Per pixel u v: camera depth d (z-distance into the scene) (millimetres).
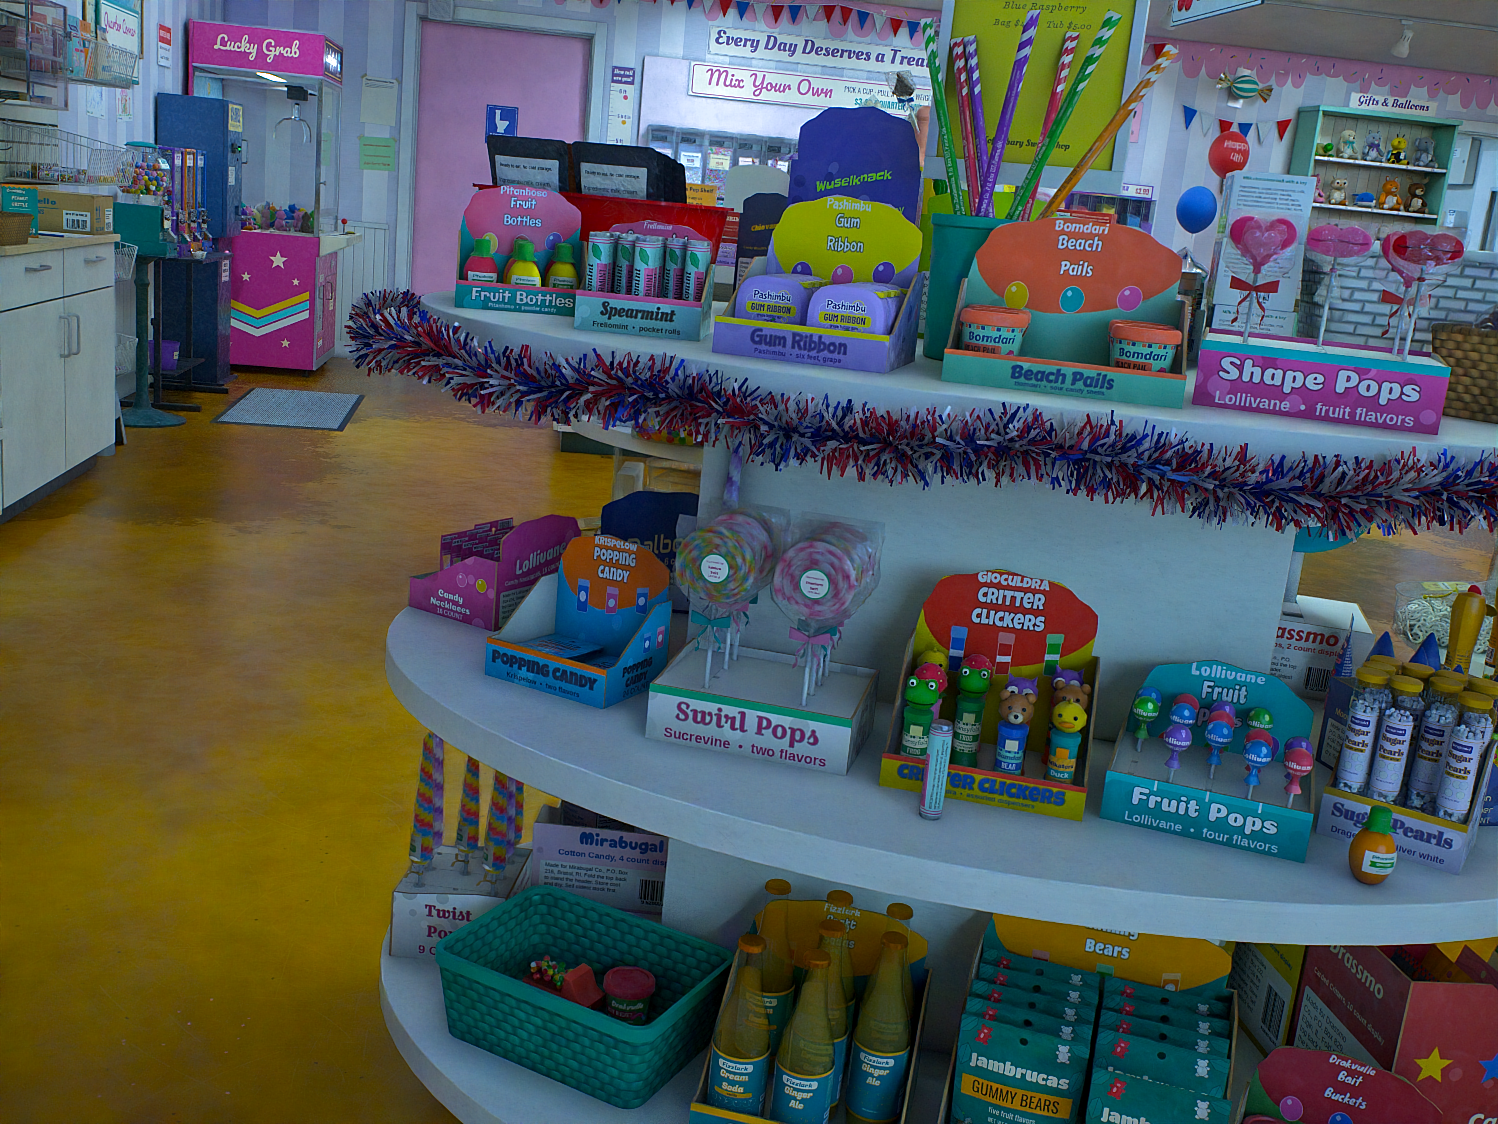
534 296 1644
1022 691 1486
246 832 2690
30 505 4915
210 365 7830
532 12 9154
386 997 1801
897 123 1757
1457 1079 1584
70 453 5087
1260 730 1421
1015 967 1647
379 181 9280
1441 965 1743
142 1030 2056
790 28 9372
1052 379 1326
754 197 1949
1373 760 1454
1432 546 6599
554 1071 1656
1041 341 1464
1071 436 1215
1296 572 1977
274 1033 2079
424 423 7296
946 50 1651
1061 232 1439
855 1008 1715
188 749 3039
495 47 9246
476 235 1749
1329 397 1316
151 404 6963
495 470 6282
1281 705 1500
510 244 1758
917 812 1409
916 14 9449
